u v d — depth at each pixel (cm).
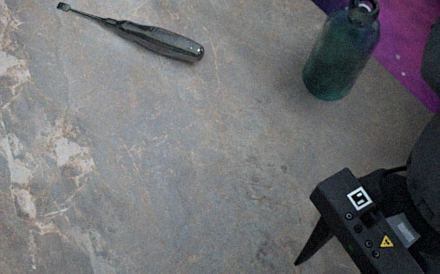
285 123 84.3
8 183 80.8
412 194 50.2
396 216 52.1
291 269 76.8
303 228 78.8
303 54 88.4
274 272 76.6
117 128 83.9
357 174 81.6
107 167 81.8
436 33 43.7
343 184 52.3
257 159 82.3
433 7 91.9
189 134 83.6
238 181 81.2
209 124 84.2
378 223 50.8
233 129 84.0
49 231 78.5
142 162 82.1
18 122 84.1
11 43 88.7
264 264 77.0
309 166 82.0
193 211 79.6
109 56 88.0
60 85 86.2
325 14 91.0
